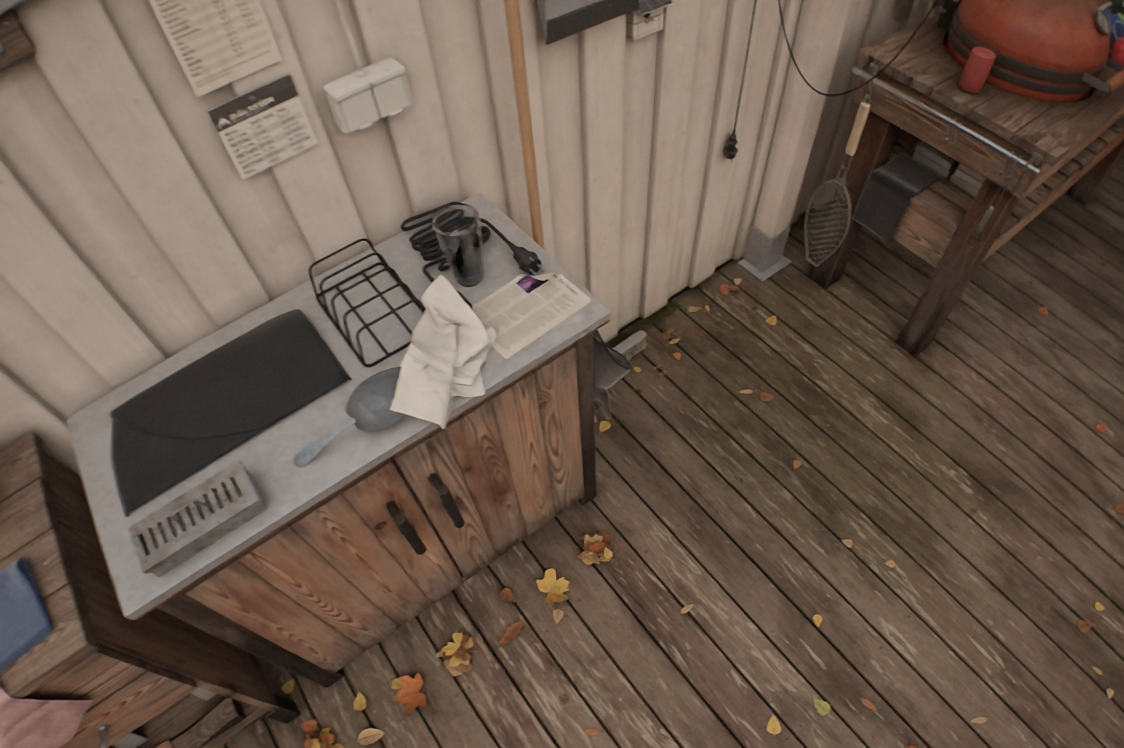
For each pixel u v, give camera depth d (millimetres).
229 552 971
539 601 1774
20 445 1075
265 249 1218
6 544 965
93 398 1183
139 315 1137
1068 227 2481
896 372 2127
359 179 1244
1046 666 1574
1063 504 1823
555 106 1421
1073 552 1738
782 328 2258
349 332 1197
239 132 1009
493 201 1502
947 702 1555
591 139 1530
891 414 2038
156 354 1190
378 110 1103
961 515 1831
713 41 1578
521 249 1242
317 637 1402
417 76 1145
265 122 1025
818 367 2157
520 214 1555
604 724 1590
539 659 1687
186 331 1225
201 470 1048
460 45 1177
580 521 1898
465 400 1096
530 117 1269
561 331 1169
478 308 1211
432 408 1058
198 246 1102
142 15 823
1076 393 2036
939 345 2179
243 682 1409
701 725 1573
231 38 901
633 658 1675
